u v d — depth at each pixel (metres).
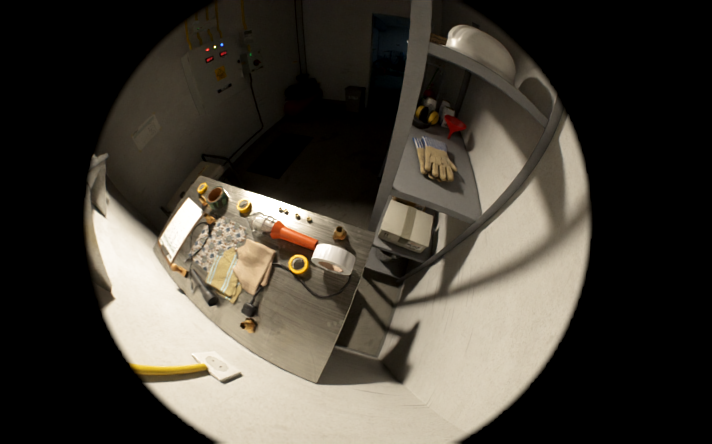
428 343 0.476
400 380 0.476
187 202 0.655
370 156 2.048
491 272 0.326
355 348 1.027
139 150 0.614
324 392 0.289
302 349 0.385
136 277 0.208
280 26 1.184
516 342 0.122
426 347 0.472
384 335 1.035
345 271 0.446
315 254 0.437
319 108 2.852
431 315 0.572
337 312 0.444
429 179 0.525
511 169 0.305
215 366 0.183
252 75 1.484
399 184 0.510
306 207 1.658
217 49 0.692
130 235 0.345
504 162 0.343
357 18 1.243
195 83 0.773
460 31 0.118
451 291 0.507
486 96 0.407
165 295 0.300
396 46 5.260
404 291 1.069
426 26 0.110
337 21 1.364
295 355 0.374
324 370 0.461
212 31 0.489
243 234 0.569
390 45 5.328
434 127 0.730
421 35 0.133
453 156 0.604
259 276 0.476
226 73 1.016
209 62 0.739
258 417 0.105
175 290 0.397
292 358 0.368
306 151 2.114
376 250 1.255
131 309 0.102
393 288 1.258
